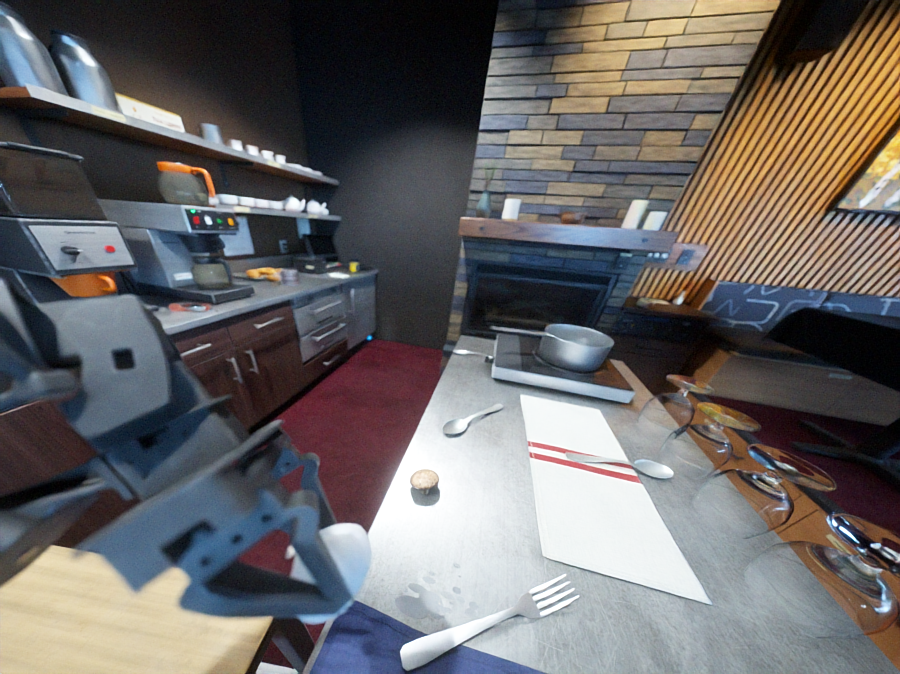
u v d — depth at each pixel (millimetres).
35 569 345
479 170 1534
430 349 2716
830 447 1244
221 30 1410
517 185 1520
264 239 1950
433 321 2586
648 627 294
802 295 1691
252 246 1870
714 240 1727
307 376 1813
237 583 111
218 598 104
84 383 119
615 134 1316
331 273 2084
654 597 320
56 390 109
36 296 884
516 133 1411
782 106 1386
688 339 1724
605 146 1345
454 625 285
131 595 329
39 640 290
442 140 1866
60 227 774
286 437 217
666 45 1141
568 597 314
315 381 2032
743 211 1622
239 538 110
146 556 83
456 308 1995
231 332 1194
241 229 1764
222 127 1519
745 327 1828
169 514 88
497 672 256
